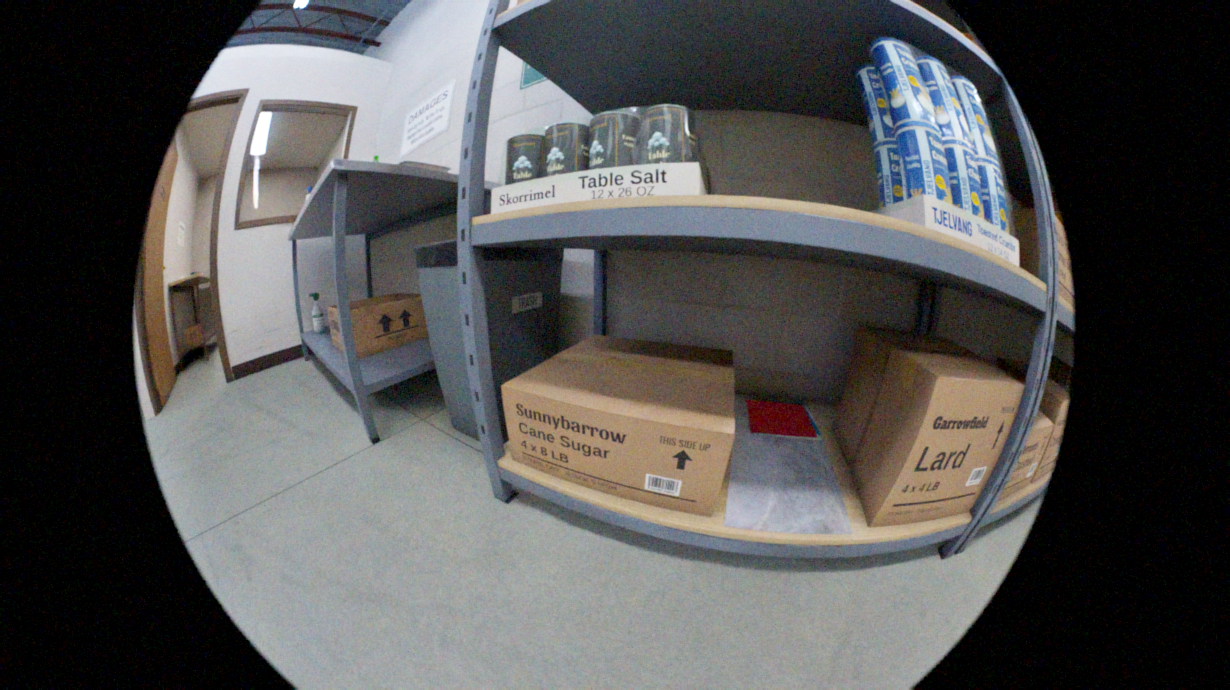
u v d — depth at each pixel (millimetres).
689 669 209
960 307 467
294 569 189
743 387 908
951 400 201
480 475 676
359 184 656
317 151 2167
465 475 666
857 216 227
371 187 724
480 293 497
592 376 587
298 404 802
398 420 875
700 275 897
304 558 234
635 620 317
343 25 908
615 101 728
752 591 337
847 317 712
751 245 369
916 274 331
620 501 470
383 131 1539
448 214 1223
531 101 995
